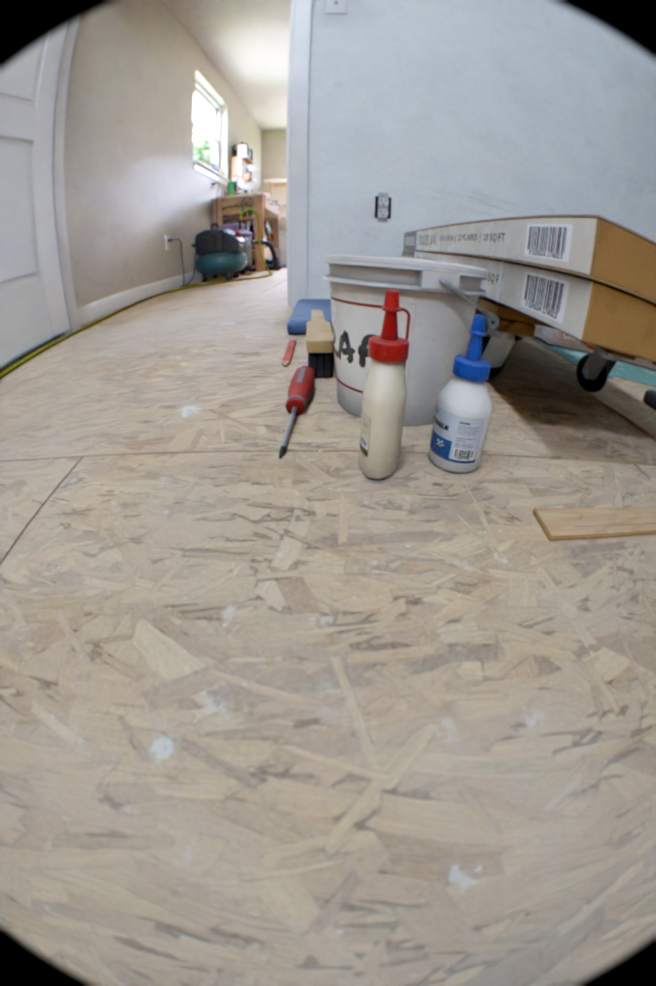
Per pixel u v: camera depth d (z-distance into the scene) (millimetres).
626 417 502
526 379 609
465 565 256
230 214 2733
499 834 114
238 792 136
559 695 171
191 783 136
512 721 163
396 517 298
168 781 135
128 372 620
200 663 192
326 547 271
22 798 103
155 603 224
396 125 736
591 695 167
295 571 252
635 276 215
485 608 226
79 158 888
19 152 494
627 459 393
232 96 2353
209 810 126
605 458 390
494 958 58
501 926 73
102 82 712
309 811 131
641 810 101
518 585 240
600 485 342
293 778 144
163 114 1360
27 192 628
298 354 659
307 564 257
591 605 221
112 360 708
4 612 198
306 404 472
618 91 453
